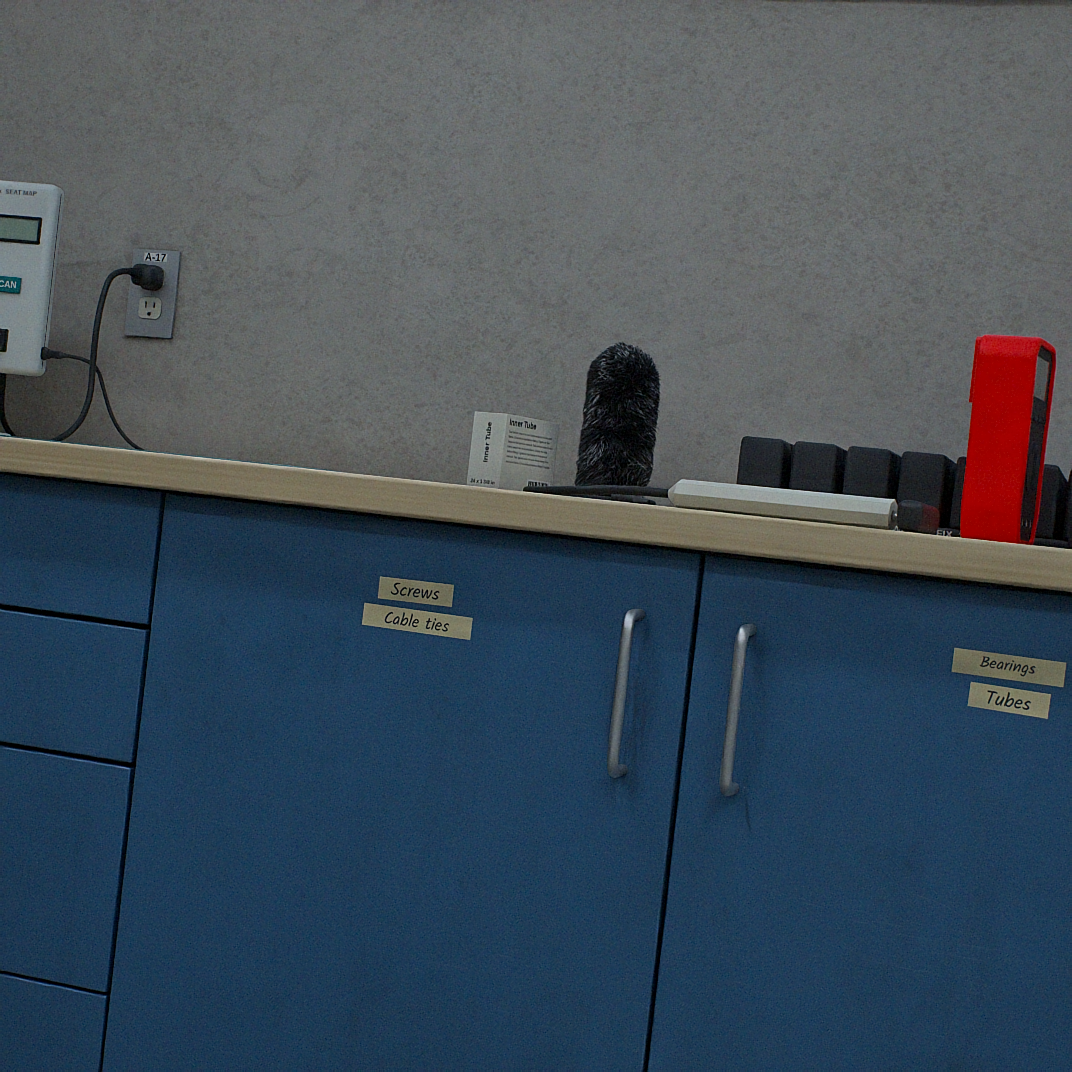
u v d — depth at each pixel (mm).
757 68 2303
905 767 1526
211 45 2542
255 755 1711
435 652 1658
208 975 1719
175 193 2553
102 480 1741
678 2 2337
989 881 1502
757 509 1642
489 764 1639
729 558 1578
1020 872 1495
